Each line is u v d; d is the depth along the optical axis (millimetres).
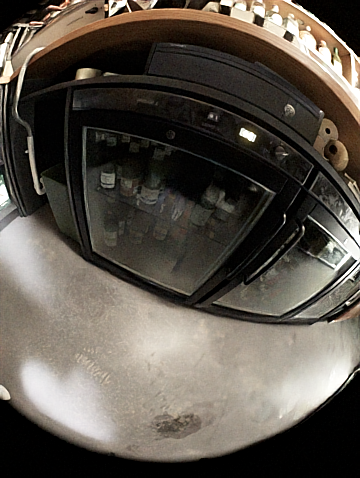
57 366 238
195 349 485
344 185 149
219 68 165
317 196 202
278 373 303
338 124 123
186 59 169
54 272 582
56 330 373
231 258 374
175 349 475
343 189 154
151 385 310
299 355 361
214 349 490
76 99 242
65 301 499
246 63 141
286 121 177
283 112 177
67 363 275
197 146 247
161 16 81
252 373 352
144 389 288
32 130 530
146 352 440
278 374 297
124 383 293
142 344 467
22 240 613
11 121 344
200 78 189
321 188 188
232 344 513
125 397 233
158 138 260
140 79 195
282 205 248
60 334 368
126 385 287
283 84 136
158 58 177
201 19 75
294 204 252
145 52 255
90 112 257
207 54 151
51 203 626
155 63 186
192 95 223
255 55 127
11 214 642
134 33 141
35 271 530
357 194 123
